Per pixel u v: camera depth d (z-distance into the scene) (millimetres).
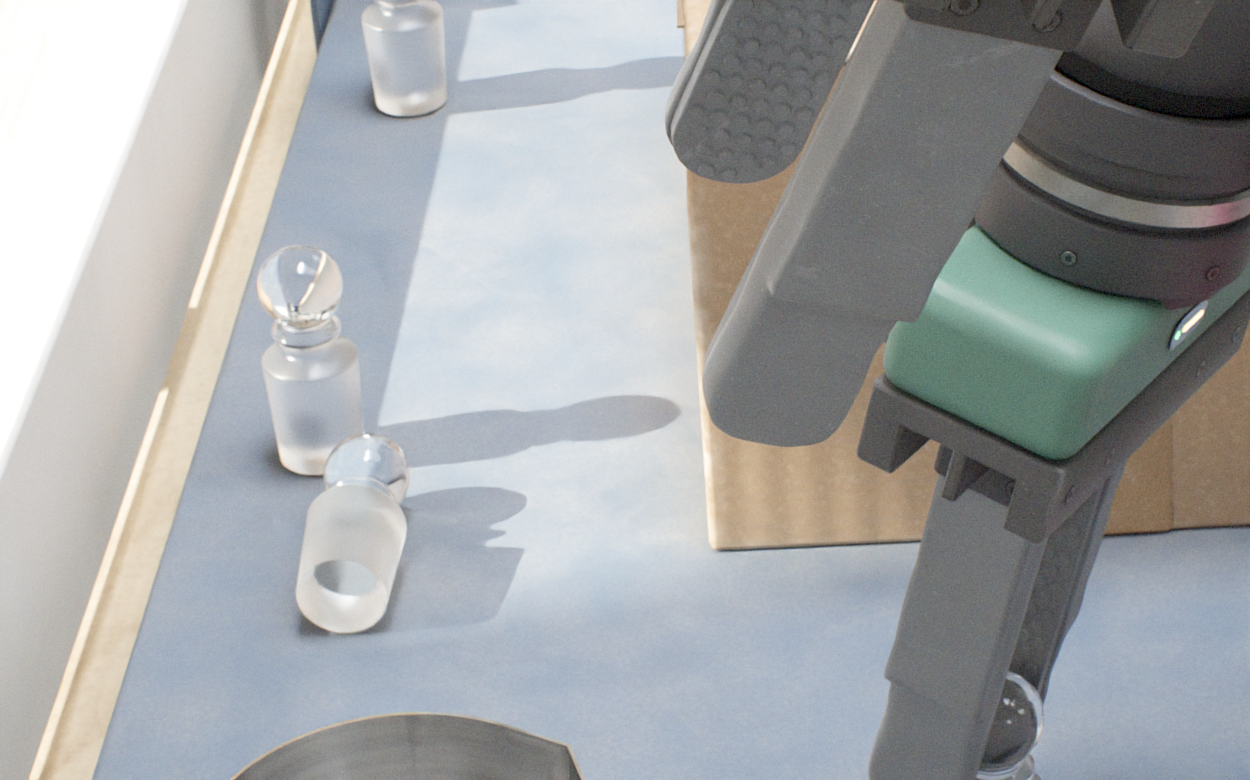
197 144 1257
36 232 1103
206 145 1272
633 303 1159
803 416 583
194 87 1254
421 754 809
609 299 1163
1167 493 1015
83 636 1107
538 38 1336
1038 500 754
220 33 1302
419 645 1002
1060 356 738
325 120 1289
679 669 984
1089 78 740
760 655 987
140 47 1212
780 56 613
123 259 1139
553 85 1301
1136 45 508
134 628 1108
